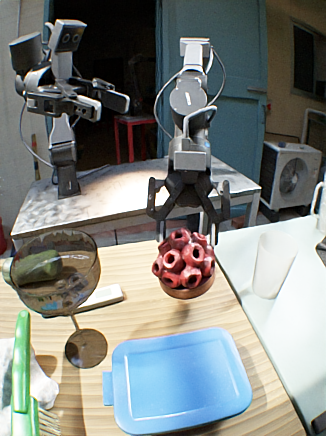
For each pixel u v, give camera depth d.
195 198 0.379
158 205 0.626
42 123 1.599
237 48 1.503
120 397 0.206
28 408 0.165
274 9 1.456
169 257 0.342
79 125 5.663
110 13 3.516
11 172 1.696
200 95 0.325
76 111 0.243
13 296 0.376
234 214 2.184
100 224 0.595
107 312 0.367
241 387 0.209
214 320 0.351
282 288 0.395
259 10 1.293
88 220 0.577
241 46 1.492
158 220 0.385
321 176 2.111
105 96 0.285
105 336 0.328
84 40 5.563
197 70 0.408
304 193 2.076
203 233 1.178
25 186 1.788
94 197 0.672
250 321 0.352
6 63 1.264
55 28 0.218
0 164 1.633
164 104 1.701
